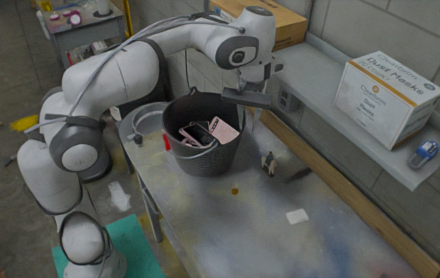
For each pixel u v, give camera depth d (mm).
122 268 1049
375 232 1135
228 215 1183
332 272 1025
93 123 583
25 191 2275
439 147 734
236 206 1212
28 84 3270
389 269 1030
